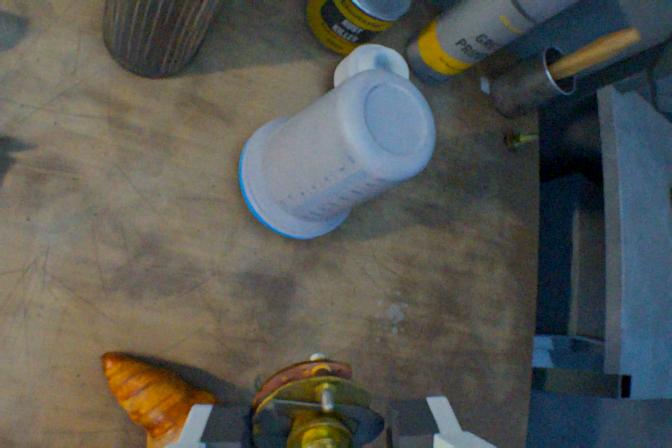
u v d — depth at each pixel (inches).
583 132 31.00
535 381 23.02
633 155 22.90
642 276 21.23
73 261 12.22
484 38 16.52
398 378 16.75
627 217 21.32
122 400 11.38
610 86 23.15
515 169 22.18
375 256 17.19
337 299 16.10
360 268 16.78
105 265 12.64
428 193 19.03
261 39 16.45
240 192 15.05
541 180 40.28
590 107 27.86
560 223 31.93
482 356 18.98
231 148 15.16
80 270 12.27
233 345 14.04
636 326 20.21
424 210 18.75
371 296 16.80
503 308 20.08
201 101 14.92
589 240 30.91
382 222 17.62
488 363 19.09
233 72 15.67
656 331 21.27
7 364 10.87
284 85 16.58
